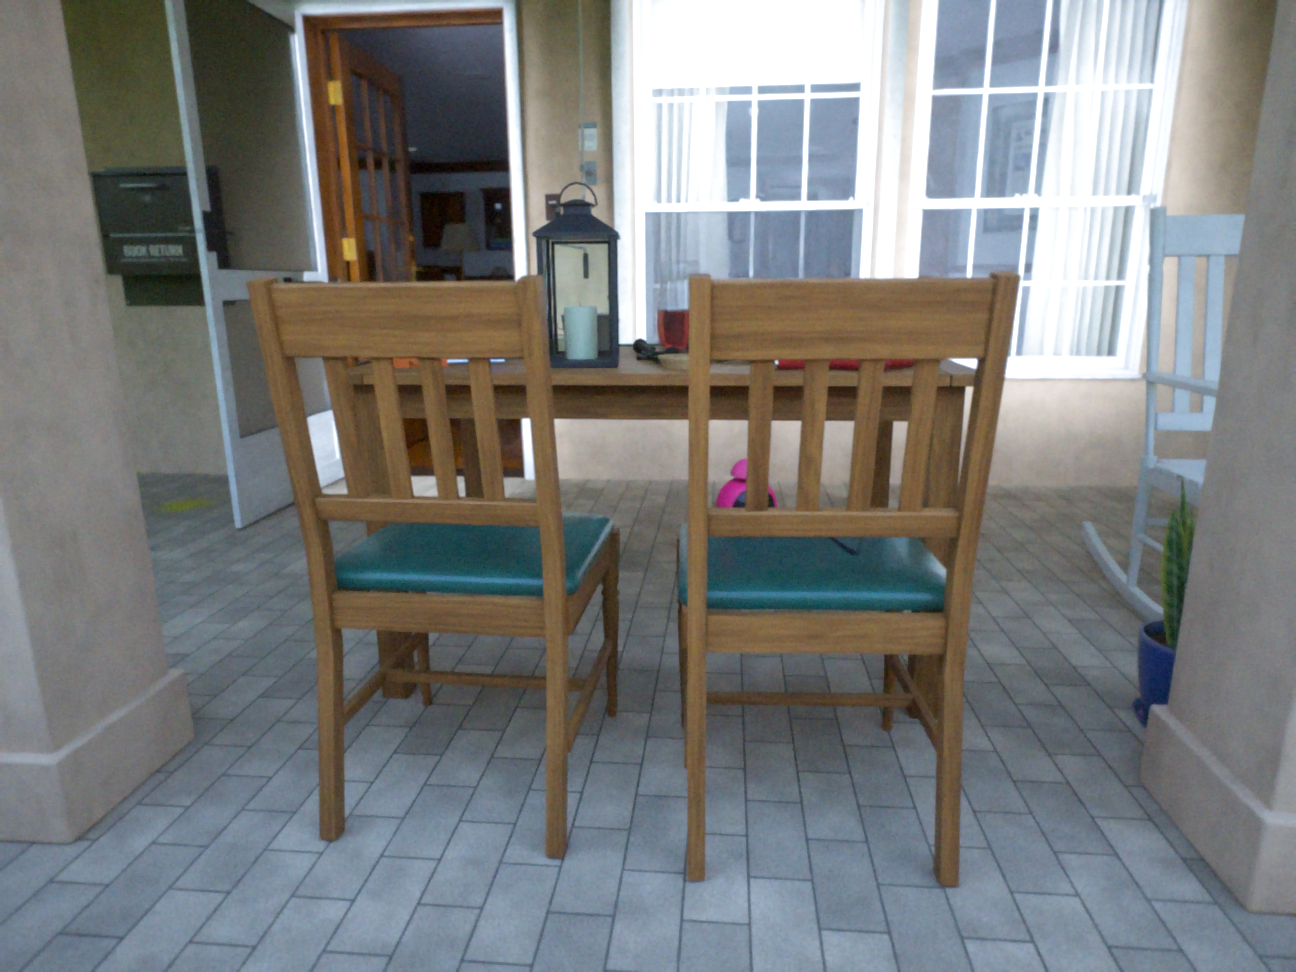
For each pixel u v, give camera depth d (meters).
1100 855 1.347
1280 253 1.196
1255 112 3.343
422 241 10.819
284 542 3.022
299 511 1.301
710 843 1.383
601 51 3.509
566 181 3.649
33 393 1.323
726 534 1.208
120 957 1.158
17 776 1.362
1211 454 1.359
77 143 1.405
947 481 1.641
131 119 3.756
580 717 1.435
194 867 1.336
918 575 1.309
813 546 1.451
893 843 1.380
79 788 1.404
